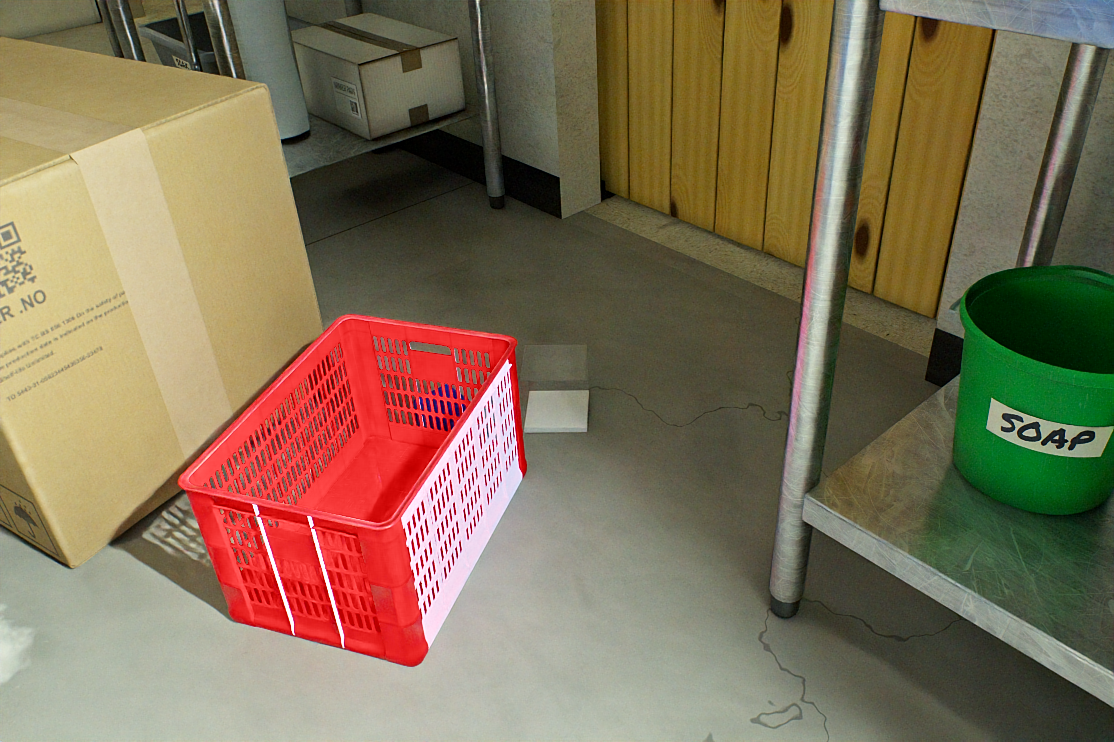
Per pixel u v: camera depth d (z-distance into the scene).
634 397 1.525
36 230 1.085
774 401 1.497
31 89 1.336
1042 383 0.858
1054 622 0.839
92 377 1.199
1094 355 0.999
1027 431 0.897
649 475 1.364
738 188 1.869
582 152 2.058
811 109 1.662
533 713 1.042
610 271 1.884
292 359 1.495
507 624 1.149
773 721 1.019
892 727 1.005
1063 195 1.166
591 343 1.666
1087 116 1.110
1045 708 1.015
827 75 0.774
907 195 1.586
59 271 1.123
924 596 1.152
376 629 1.141
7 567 1.275
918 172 1.553
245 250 1.354
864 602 1.149
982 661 1.069
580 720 1.032
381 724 1.041
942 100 1.470
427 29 2.052
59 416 1.175
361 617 1.083
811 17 1.586
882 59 1.519
